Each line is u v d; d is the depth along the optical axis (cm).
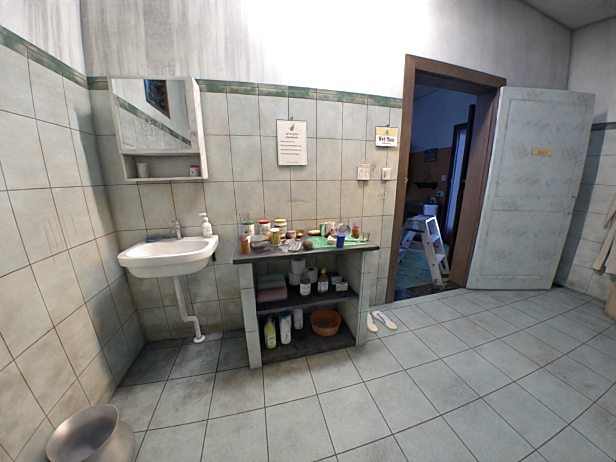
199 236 140.9
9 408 55.9
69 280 91.2
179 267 108.8
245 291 116.6
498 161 185.5
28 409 62.7
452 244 257.8
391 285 196.0
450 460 80.5
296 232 146.6
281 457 85.0
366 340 154.4
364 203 168.0
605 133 172.6
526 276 210.8
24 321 68.0
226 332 164.1
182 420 99.0
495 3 154.0
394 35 141.8
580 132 170.3
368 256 131.5
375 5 133.6
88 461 62.6
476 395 108.3
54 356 78.4
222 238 146.9
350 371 128.5
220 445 89.0
